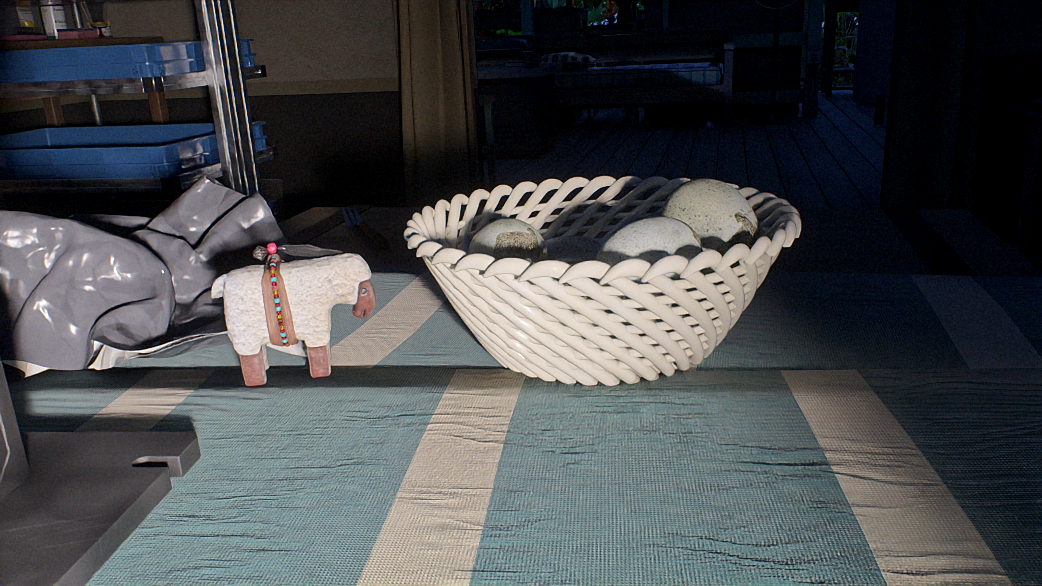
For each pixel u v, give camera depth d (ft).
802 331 1.417
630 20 25.580
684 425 1.097
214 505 0.968
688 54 19.221
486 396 1.213
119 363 1.434
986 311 1.463
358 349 1.442
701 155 14.678
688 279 1.089
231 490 0.998
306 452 1.078
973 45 7.074
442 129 8.668
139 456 1.026
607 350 1.158
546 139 15.684
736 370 1.277
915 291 1.584
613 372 1.199
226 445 1.107
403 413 1.173
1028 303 1.490
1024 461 0.971
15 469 0.967
